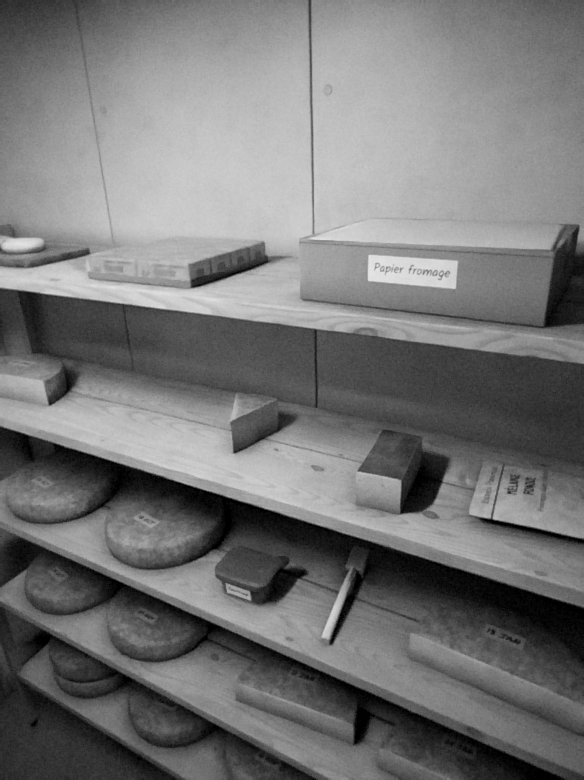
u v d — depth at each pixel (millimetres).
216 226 1245
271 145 1109
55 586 1629
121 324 1512
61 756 1850
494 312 683
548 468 1001
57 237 1510
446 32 892
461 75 904
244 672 1338
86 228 1444
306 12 984
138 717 1603
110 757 1842
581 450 1032
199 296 864
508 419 1079
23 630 2088
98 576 1659
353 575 1193
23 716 1987
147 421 1231
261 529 1407
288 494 952
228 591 1184
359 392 1222
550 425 1043
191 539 1281
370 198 1051
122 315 1498
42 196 1480
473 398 1098
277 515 1489
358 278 762
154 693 1674
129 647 1437
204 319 1362
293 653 1070
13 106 1411
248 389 1376
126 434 1177
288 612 1151
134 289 924
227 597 1195
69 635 1541
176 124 1198
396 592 1193
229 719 1297
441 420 1149
